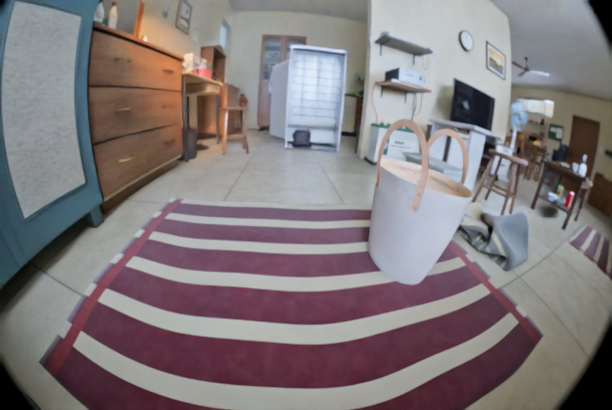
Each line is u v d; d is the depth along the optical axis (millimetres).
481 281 426
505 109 1821
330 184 1226
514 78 3052
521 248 473
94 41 389
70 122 374
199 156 1725
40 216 264
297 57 1887
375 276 515
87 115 452
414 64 1647
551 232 597
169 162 1247
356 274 525
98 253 441
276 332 349
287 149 2192
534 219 789
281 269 537
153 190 959
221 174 1280
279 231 717
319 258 590
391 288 467
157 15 1132
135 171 850
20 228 179
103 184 612
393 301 424
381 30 1520
